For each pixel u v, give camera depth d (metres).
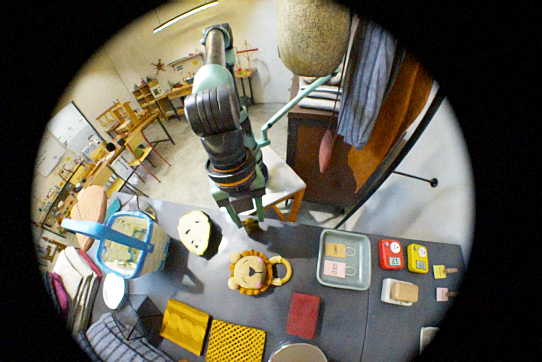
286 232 0.335
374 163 0.322
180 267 0.323
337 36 0.127
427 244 0.240
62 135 2.615
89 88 1.831
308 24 0.115
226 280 0.296
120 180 1.564
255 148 0.513
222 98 0.100
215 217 0.385
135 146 1.529
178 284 0.301
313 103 0.562
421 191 0.417
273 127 2.353
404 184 0.535
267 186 0.650
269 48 1.910
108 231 0.159
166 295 0.288
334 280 0.256
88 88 1.806
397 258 0.232
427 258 0.223
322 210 1.403
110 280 0.301
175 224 0.393
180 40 1.834
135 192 2.010
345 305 0.230
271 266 0.273
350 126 0.263
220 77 0.108
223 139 0.133
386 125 0.252
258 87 2.712
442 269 0.192
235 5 1.214
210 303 0.272
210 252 0.335
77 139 3.332
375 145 0.311
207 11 1.311
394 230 0.584
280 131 2.255
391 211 0.631
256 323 0.241
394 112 0.205
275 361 0.184
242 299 0.270
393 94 0.188
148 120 1.874
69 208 1.081
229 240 0.345
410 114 0.186
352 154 0.476
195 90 0.113
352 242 0.289
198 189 1.810
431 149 0.344
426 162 0.381
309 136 0.694
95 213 0.312
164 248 0.323
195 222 0.325
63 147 1.739
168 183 1.984
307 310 0.203
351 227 1.133
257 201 0.245
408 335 0.153
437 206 0.324
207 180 1.871
